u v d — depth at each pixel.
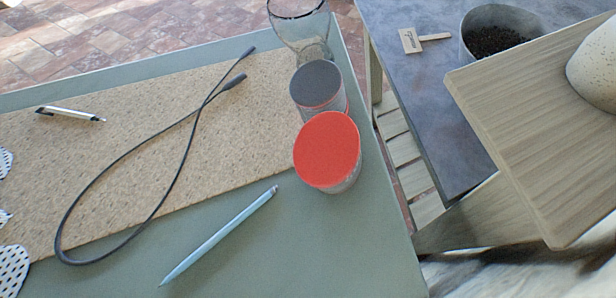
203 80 0.424
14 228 0.276
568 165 0.209
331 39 0.504
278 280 0.252
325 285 0.250
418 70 0.529
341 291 0.247
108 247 0.268
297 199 0.303
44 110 0.373
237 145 0.346
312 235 0.278
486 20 0.581
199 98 0.399
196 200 0.299
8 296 0.239
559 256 0.217
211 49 0.478
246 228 0.282
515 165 0.209
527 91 0.262
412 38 0.594
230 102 0.394
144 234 0.276
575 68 0.260
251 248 0.270
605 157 0.215
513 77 0.275
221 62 0.453
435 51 0.570
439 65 0.540
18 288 0.243
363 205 0.300
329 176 0.245
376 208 0.298
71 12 1.855
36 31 1.702
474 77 0.274
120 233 0.277
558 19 0.663
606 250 0.183
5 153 0.331
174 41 1.658
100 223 0.281
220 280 0.251
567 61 0.293
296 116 0.379
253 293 0.245
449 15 0.666
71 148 0.339
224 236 0.273
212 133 0.358
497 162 0.222
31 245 0.266
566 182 0.200
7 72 1.454
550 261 0.218
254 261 0.262
